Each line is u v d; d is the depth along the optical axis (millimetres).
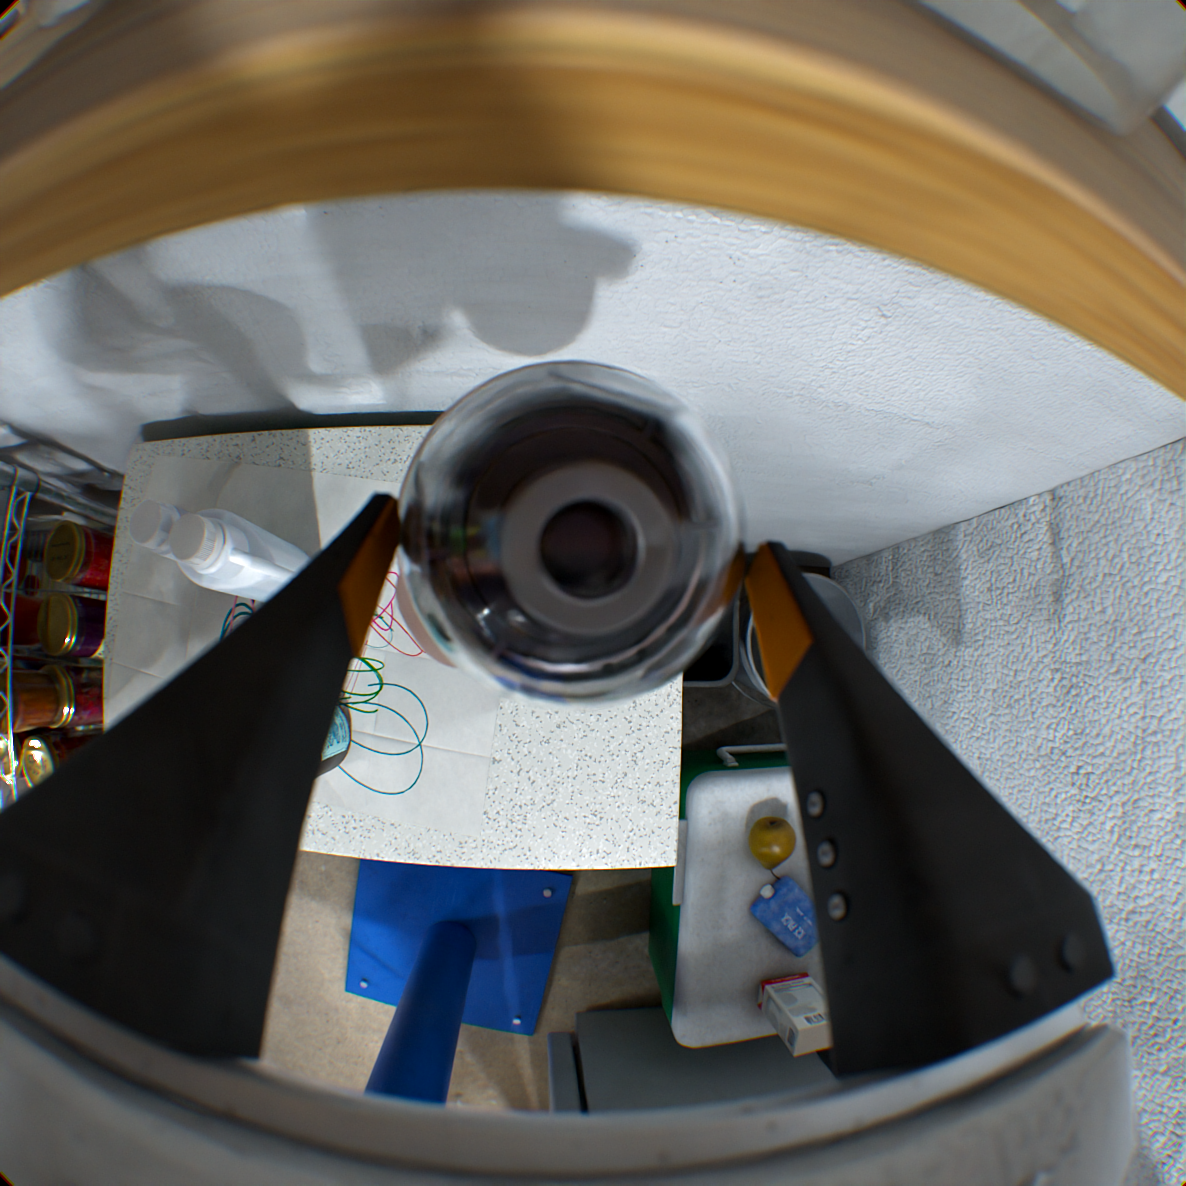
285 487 463
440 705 457
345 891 1104
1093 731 512
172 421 470
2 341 242
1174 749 373
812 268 290
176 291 271
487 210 253
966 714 789
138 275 241
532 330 381
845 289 306
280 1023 1020
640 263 302
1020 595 685
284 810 53
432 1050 639
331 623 68
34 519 773
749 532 996
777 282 310
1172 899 320
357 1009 1059
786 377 434
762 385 453
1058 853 529
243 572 343
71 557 520
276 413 490
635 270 310
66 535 522
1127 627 470
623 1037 992
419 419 534
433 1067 601
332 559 73
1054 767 573
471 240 278
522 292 334
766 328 365
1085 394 358
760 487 735
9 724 369
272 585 374
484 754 456
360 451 475
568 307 352
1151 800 392
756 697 1263
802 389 453
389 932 1091
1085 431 427
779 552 96
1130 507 462
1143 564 444
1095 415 389
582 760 464
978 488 656
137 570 435
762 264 293
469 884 1130
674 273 311
